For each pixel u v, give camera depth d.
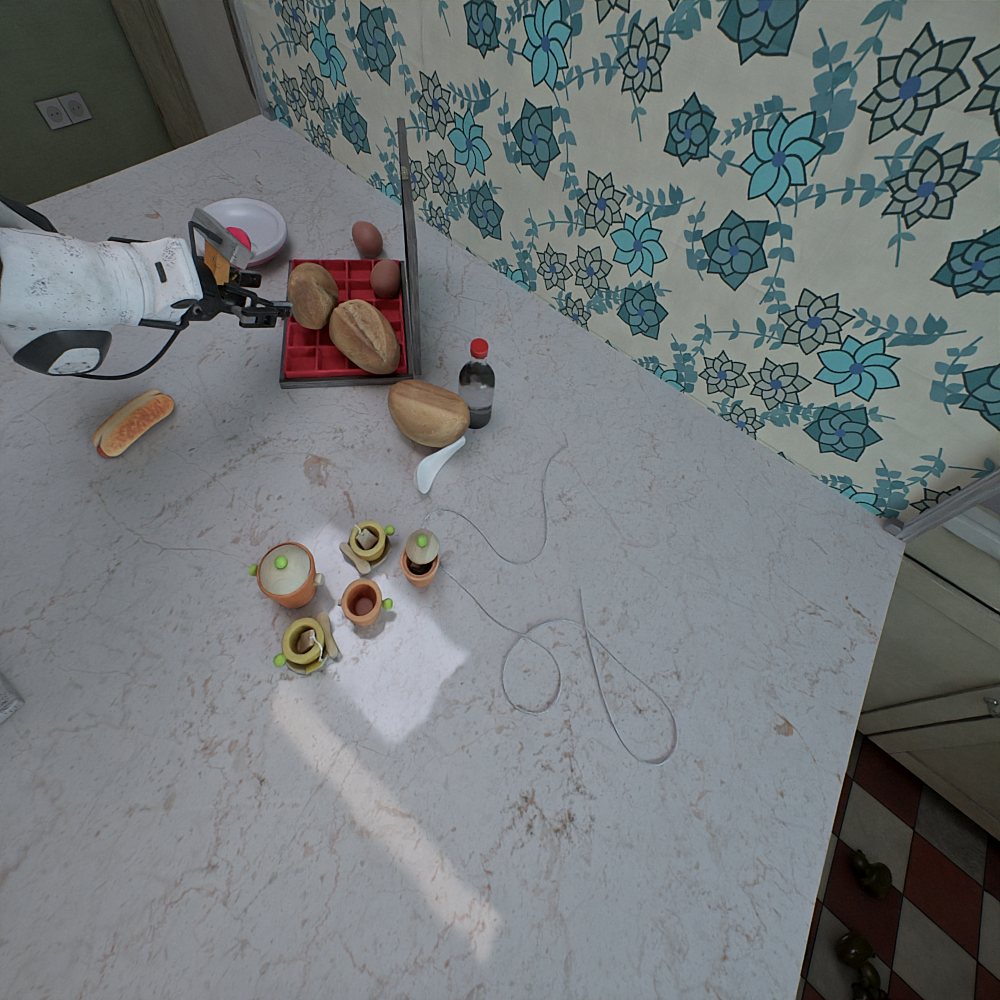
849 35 0.567
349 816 0.586
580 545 0.788
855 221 0.652
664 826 0.615
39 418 0.798
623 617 0.737
